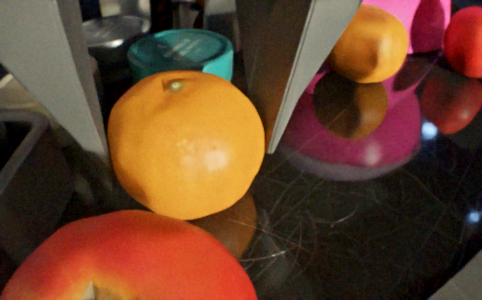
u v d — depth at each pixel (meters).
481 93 0.221
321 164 0.154
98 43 0.185
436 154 0.162
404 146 0.166
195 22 0.296
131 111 0.101
